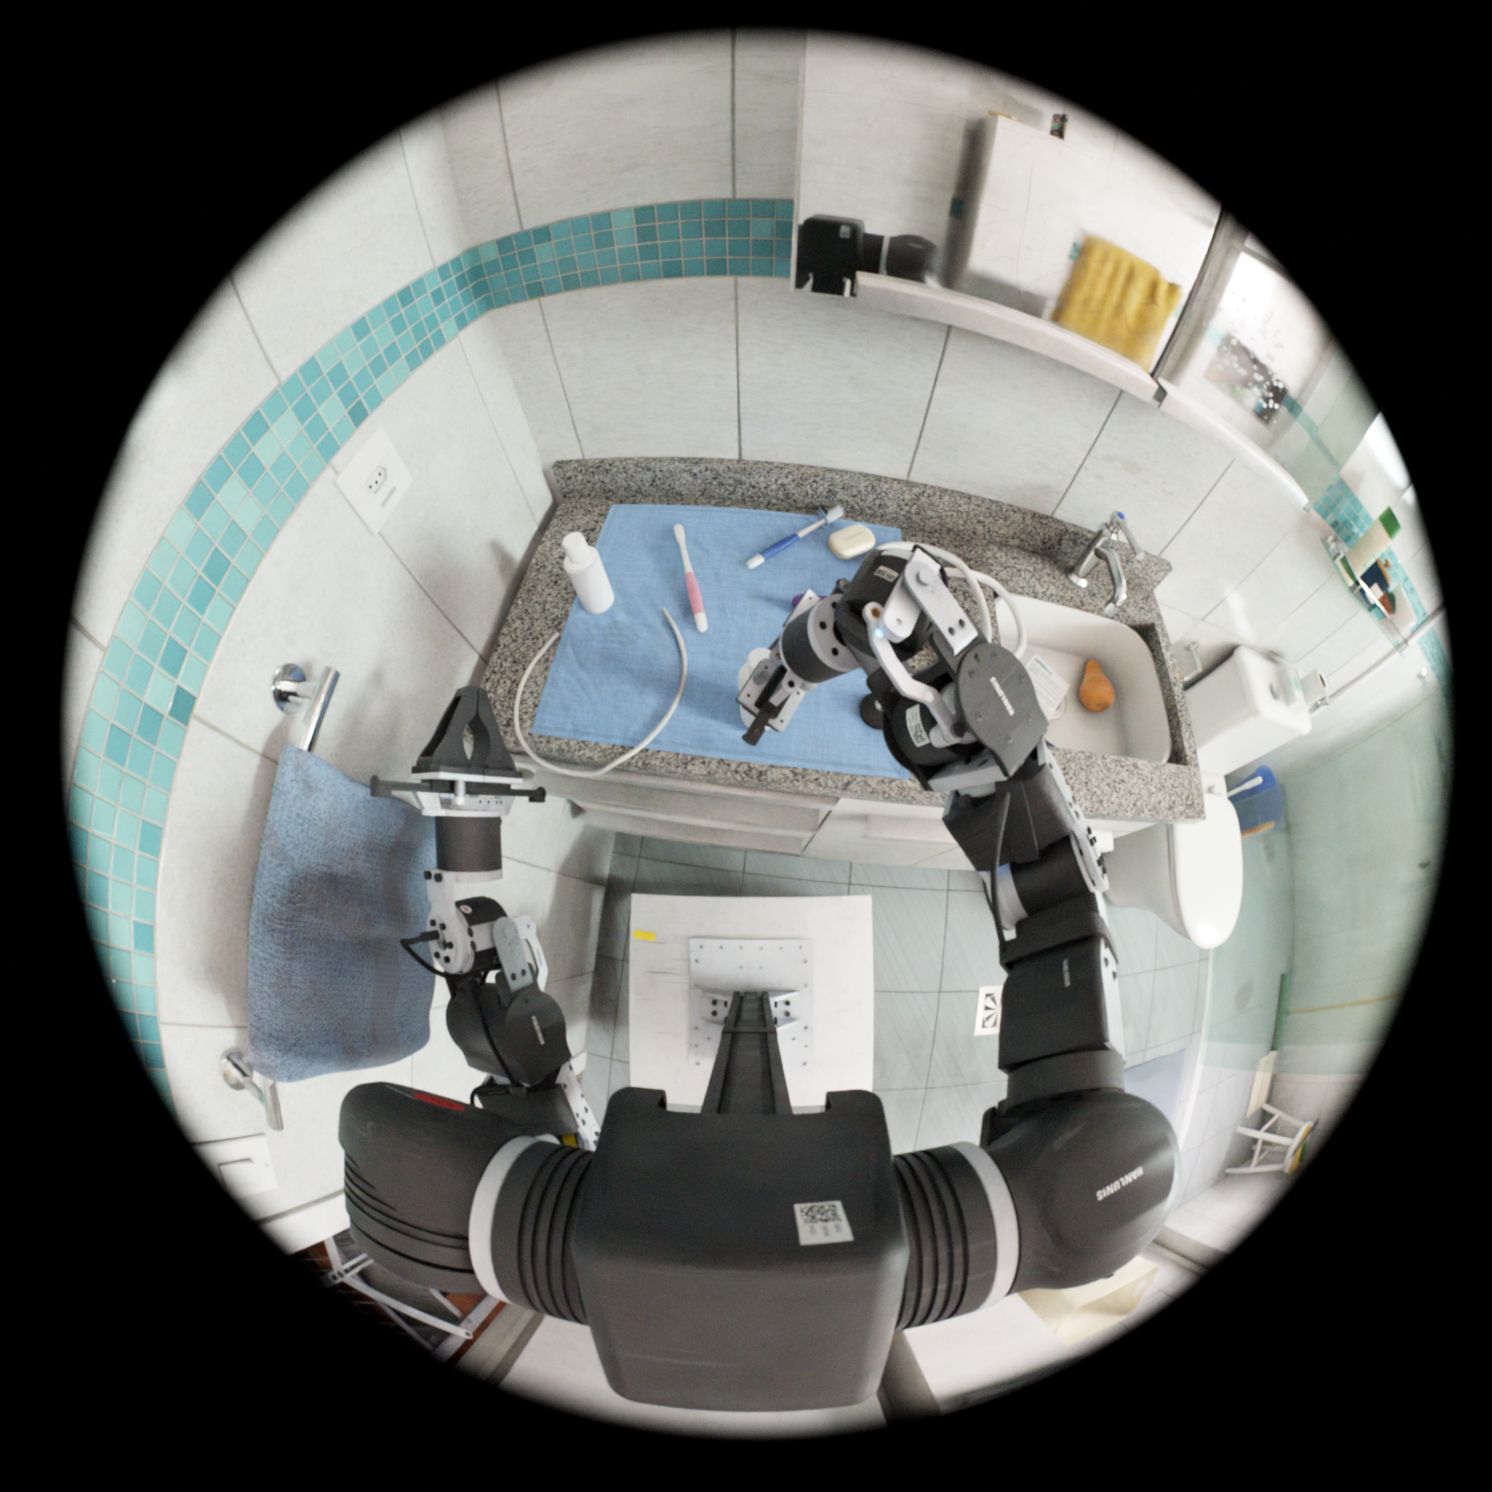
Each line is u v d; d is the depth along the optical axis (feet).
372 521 1.113
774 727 1.289
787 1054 2.371
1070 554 2.162
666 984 2.551
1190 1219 1.699
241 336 0.303
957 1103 3.413
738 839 3.176
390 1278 1.059
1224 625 2.265
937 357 1.421
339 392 0.771
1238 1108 2.646
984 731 0.792
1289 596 1.723
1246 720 2.280
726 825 3.070
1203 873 2.782
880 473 2.060
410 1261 0.204
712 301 1.324
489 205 0.763
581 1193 0.373
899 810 2.225
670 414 1.869
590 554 1.758
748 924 2.695
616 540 2.179
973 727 0.787
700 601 1.990
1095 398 1.338
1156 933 3.927
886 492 2.095
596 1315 0.191
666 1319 0.195
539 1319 1.521
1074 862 0.835
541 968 1.110
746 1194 0.363
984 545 2.216
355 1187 0.257
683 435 1.983
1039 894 0.883
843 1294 0.215
